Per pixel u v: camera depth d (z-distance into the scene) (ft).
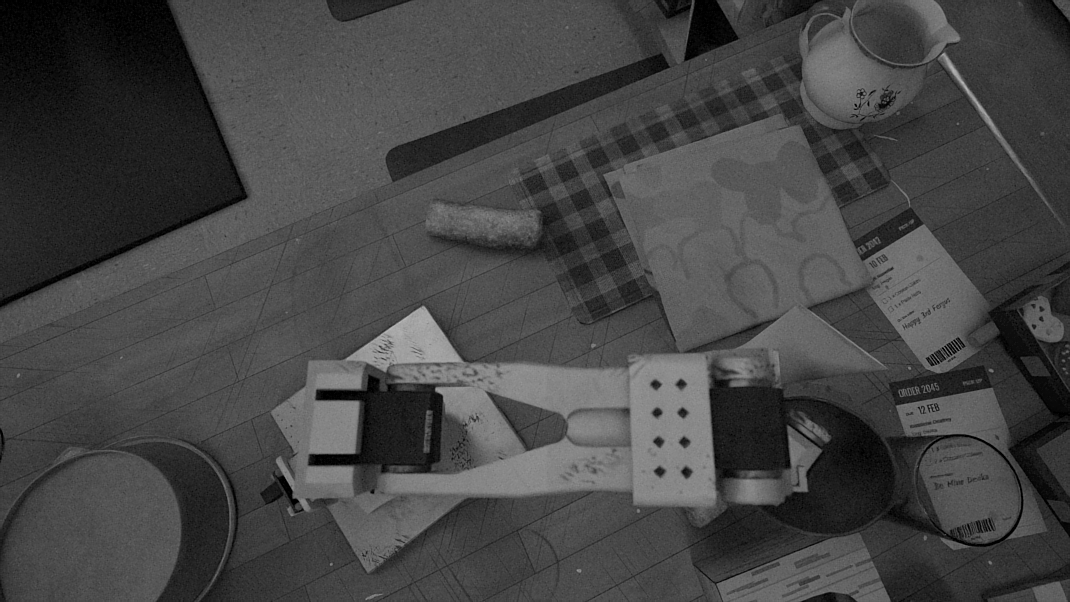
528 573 1.467
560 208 1.723
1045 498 1.514
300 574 1.463
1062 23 1.994
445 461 1.484
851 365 1.148
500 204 1.742
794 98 1.832
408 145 5.105
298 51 5.401
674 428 0.638
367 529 1.438
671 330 1.637
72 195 4.918
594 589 1.458
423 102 5.264
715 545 1.488
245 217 4.946
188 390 1.585
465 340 1.629
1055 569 1.480
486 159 1.783
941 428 1.572
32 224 4.844
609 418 0.690
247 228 4.919
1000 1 2.017
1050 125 1.885
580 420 0.694
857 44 1.516
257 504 1.507
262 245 1.701
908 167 1.786
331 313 1.647
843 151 1.782
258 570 1.465
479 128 5.131
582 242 1.695
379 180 5.050
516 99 5.280
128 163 5.003
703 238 1.686
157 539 1.321
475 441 1.498
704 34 4.232
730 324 1.620
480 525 1.497
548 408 0.700
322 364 0.716
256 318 1.641
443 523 1.498
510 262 1.692
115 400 1.577
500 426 1.508
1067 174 1.837
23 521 1.330
